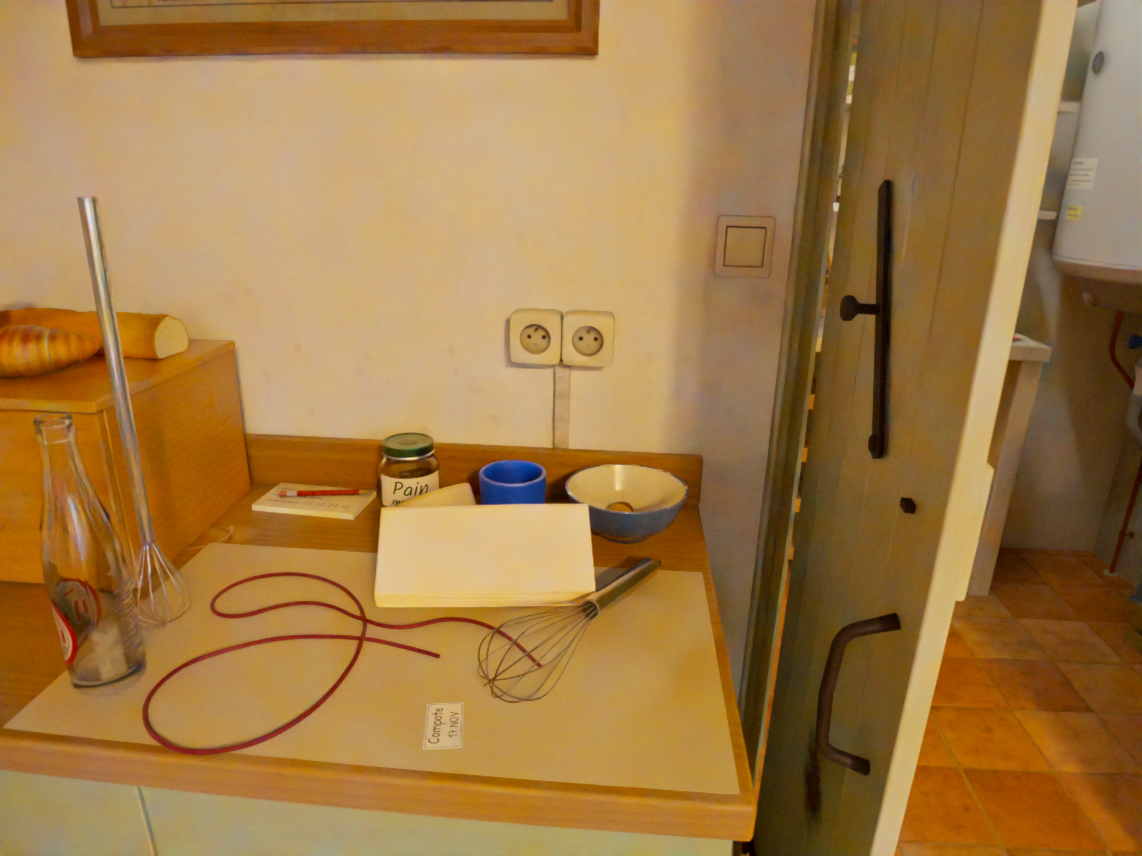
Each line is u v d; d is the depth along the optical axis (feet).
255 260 3.158
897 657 1.888
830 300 2.937
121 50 2.848
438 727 1.904
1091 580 8.300
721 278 3.029
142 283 3.232
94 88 2.974
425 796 1.747
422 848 1.853
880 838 1.954
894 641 1.920
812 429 3.137
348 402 3.338
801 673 3.031
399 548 2.422
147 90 2.961
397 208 3.040
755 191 2.908
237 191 3.068
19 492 2.357
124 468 2.398
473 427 3.329
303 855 1.898
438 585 2.364
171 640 2.225
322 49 2.800
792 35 2.717
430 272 3.116
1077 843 4.904
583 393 3.236
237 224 3.114
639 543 2.904
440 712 1.958
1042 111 1.358
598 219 2.992
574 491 3.008
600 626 2.356
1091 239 6.709
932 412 1.758
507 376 3.238
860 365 2.430
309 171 3.019
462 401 3.293
